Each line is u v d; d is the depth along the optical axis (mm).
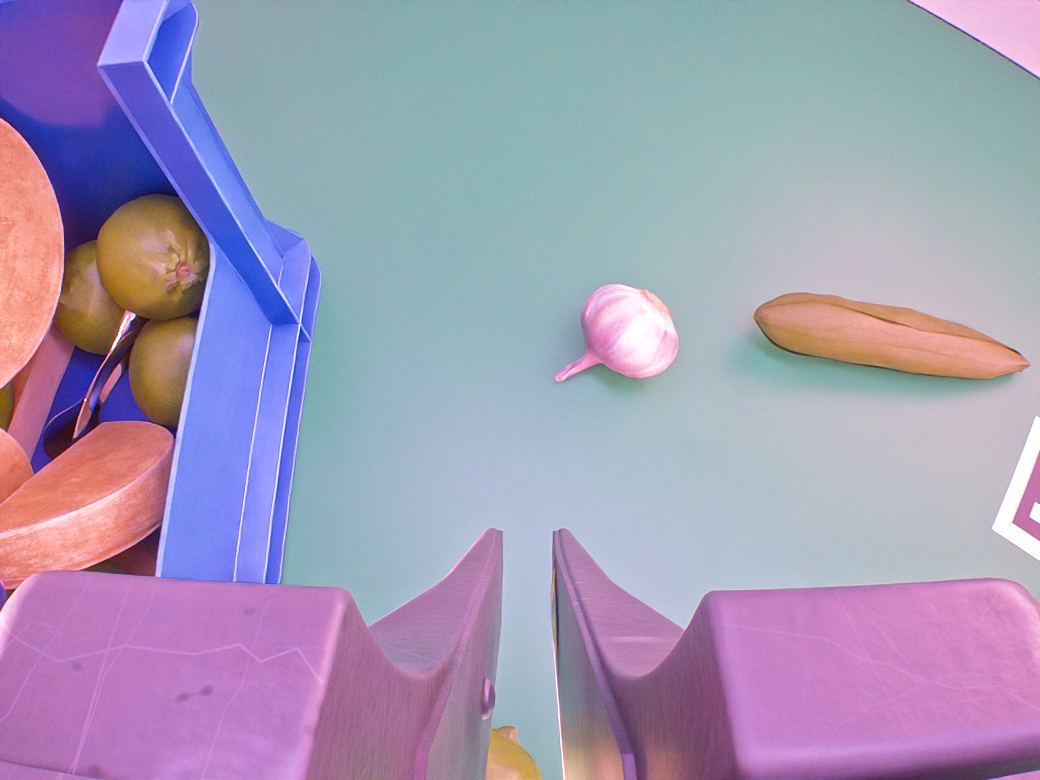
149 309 368
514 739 355
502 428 442
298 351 455
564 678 121
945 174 493
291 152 508
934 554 411
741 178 493
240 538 394
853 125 507
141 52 241
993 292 463
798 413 440
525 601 410
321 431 444
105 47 243
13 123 331
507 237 482
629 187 492
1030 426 433
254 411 413
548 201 489
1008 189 489
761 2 546
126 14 248
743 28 537
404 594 413
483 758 121
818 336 418
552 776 380
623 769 62
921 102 514
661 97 515
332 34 542
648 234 480
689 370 450
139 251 351
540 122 510
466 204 490
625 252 476
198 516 345
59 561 310
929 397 441
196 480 343
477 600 106
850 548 414
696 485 428
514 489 430
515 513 426
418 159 502
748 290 466
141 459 361
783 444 435
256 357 413
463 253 479
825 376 447
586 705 90
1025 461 426
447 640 88
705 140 503
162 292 359
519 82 522
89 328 404
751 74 522
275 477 405
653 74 522
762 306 429
